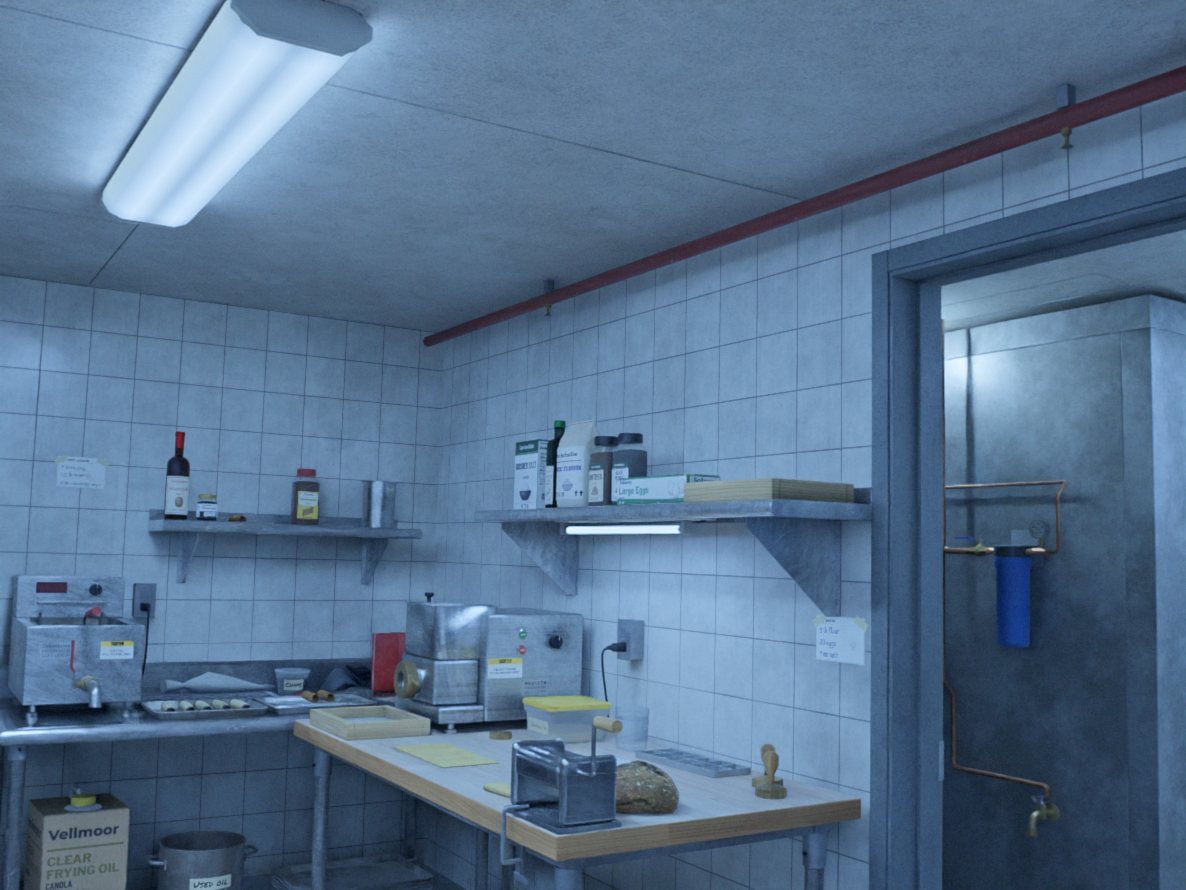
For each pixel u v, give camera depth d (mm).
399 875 3826
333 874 3813
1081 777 3487
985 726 3805
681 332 3153
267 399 4125
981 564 3871
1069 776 3522
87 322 3818
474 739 3068
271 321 4152
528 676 3268
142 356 3905
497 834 2323
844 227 2636
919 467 2485
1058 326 3679
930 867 2430
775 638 2735
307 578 4158
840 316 2626
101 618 3582
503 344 4066
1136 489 3405
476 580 4112
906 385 2490
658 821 2173
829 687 2569
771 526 2485
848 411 2582
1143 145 2002
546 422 3760
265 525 3843
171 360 3955
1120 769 3378
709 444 3010
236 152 2271
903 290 2506
